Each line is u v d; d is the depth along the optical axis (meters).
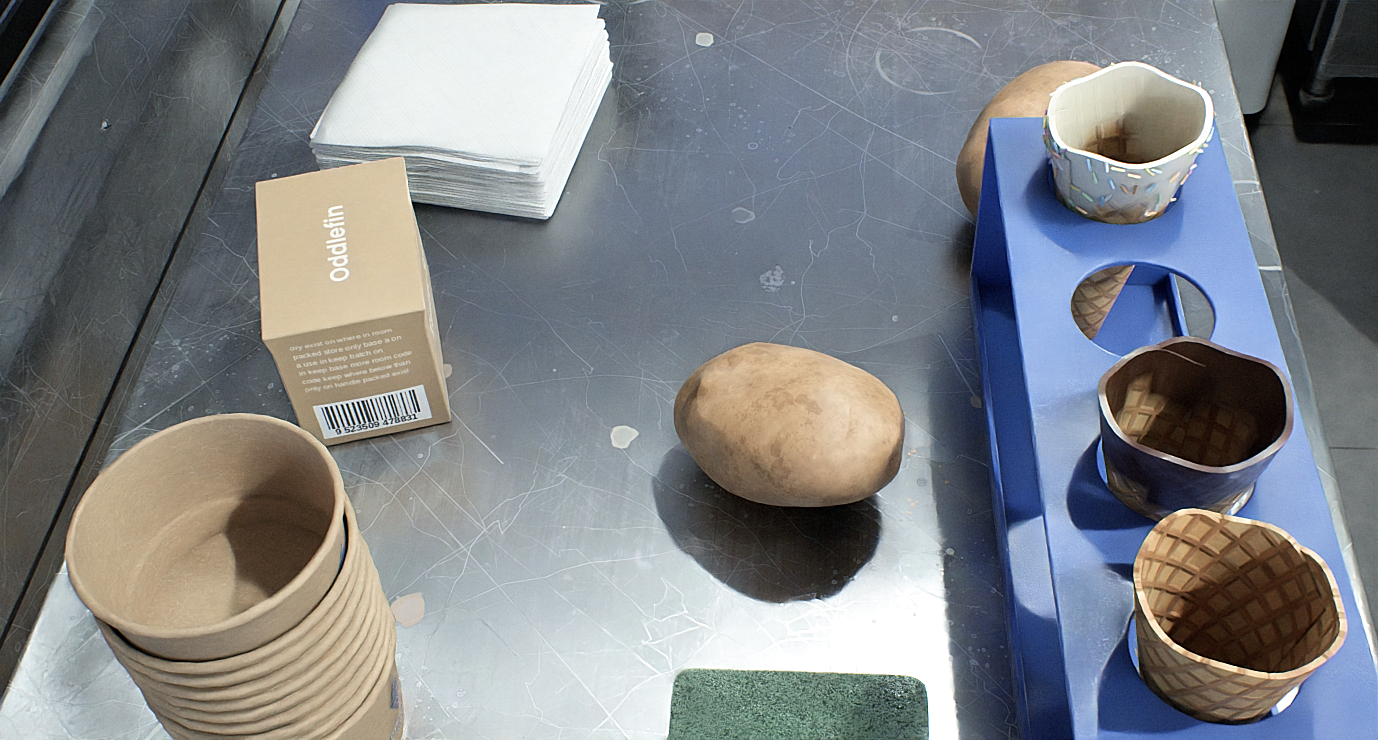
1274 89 2.214
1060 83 0.728
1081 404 0.545
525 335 0.729
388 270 0.656
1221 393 0.526
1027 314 0.576
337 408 0.673
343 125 0.783
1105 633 0.481
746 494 0.624
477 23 0.833
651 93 0.850
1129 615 0.485
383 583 0.637
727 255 0.759
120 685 0.611
